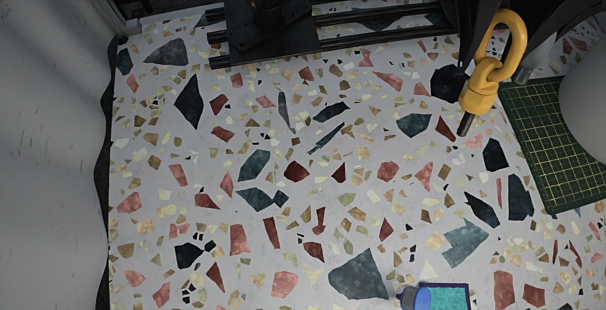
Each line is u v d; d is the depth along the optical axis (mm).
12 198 341
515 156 578
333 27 699
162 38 694
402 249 518
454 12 683
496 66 232
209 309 486
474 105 256
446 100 625
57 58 498
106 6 606
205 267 511
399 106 621
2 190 328
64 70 517
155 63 668
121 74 659
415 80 643
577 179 556
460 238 523
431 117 611
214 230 533
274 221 538
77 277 439
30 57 413
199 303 489
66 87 499
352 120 610
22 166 380
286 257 516
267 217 541
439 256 512
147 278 504
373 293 493
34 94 414
